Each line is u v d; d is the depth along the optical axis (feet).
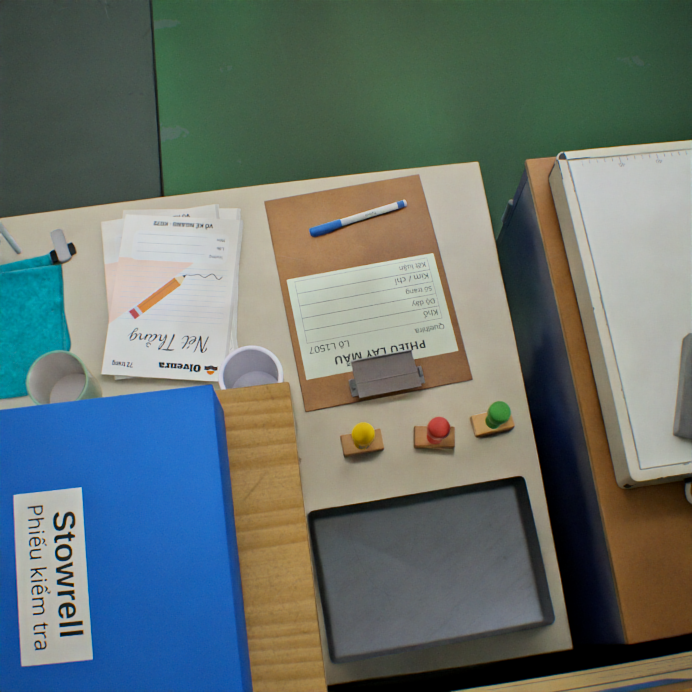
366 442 3.729
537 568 3.728
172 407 2.163
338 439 3.960
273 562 2.288
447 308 4.139
